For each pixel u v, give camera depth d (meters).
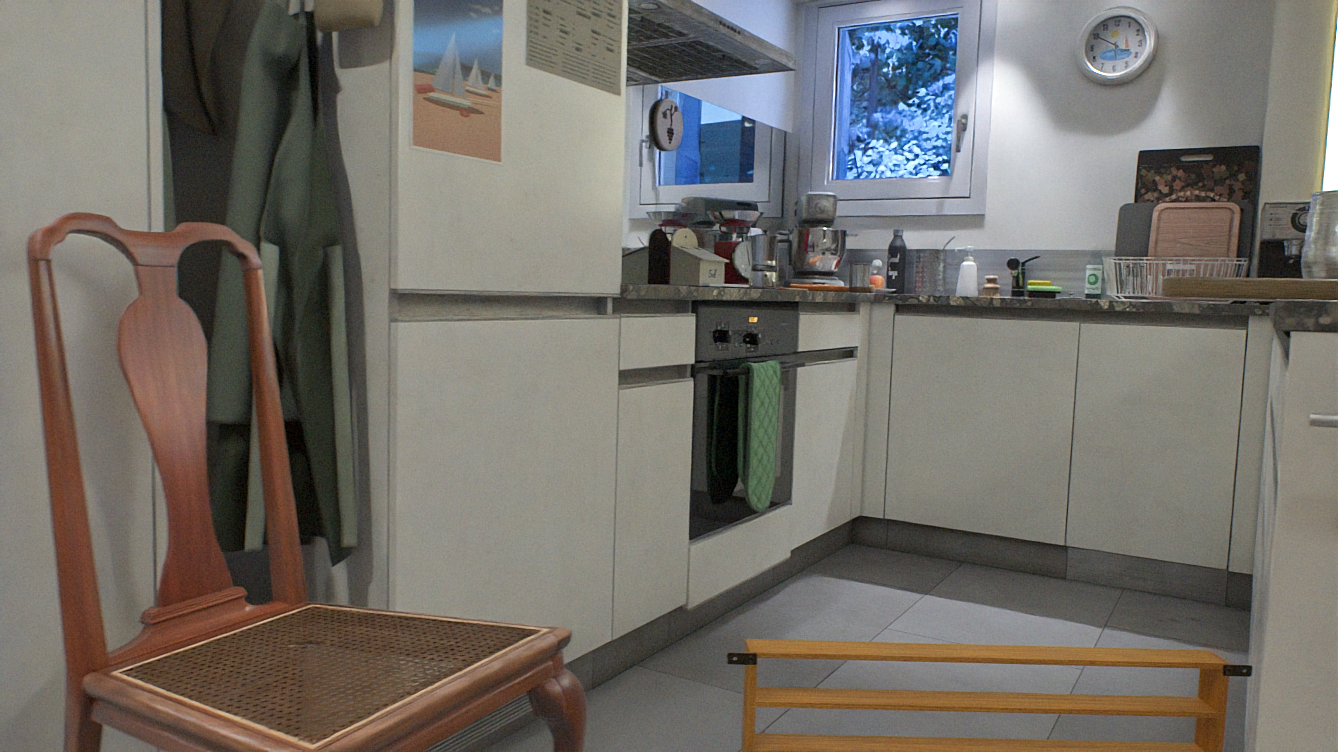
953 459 3.273
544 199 1.838
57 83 1.250
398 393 1.561
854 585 3.024
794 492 2.939
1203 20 3.344
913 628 2.648
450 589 1.695
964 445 3.252
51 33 1.240
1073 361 3.061
